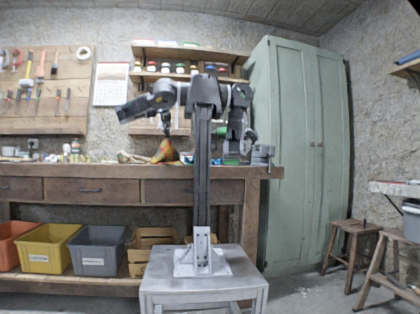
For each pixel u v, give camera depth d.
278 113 1.422
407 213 0.868
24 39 1.441
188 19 1.702
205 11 1.689
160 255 0.895
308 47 1.471
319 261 1.513
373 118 1.389
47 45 1.481
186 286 0.655
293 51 1.454
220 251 0.934
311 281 1.383
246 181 1.115
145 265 1.085
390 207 1.233
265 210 1.458
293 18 1.688
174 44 1.498
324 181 1.511
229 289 0.645
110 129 1.607
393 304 1.014
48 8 1.469
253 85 1.678
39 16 1.460
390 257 1.194
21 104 1.412
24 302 1.001
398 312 0.945
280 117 1.434
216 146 1.681
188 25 1.699
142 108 0.816
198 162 0.811
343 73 1.537
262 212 1.504
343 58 1.539
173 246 1.006
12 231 1.265
